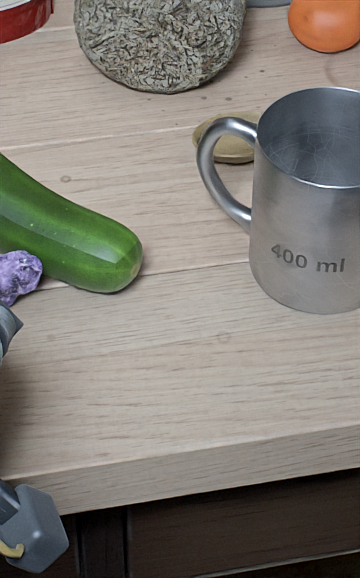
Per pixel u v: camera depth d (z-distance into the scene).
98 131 0.800
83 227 0.677
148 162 0.779
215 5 0.776
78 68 0.848
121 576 0.750
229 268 0.713
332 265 0.661
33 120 0.807
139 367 0.659
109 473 0.622
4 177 0.698
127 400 0.643
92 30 0.790
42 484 0.617
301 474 0.655
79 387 0.649
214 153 0.761
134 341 0.672
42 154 0.782
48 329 0.677
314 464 0.652
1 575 0.723
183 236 0.732
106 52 0.801
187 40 0.794
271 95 0.830
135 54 0.800
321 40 0.848
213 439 0.627
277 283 0.684
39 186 0.702
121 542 0.727
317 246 0.653
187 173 0.772
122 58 0.803
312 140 0.709
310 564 1.274
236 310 0.690
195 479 0.640
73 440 0.625
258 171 0.657
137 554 0.736
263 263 0.686
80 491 0.627
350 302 0.684
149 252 0.722
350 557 1.281
